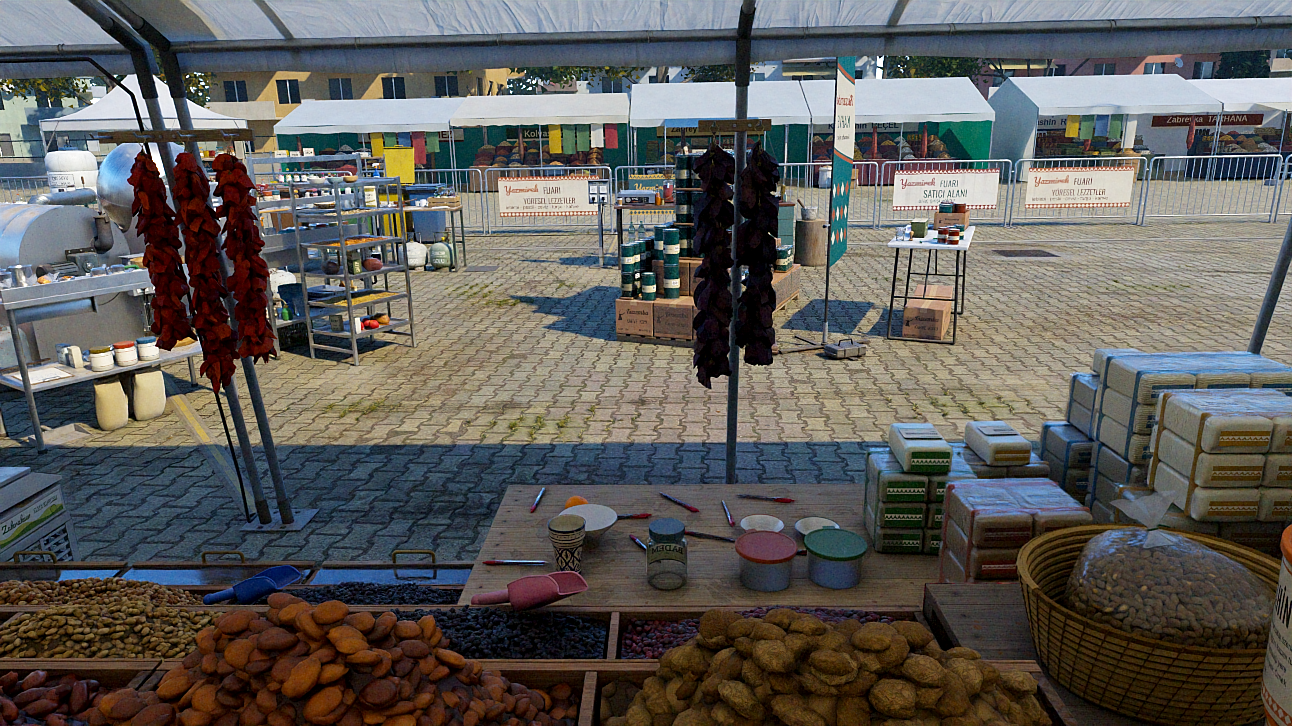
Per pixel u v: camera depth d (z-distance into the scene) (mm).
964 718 633
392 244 10709
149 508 3822
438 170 13732
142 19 2633
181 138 2868
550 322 7428
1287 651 762
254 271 2889
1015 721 699
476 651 1194
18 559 2409
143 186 2794
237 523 3655
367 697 661
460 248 12419
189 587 1843
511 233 14133
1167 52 2739
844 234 6459
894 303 7944
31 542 2454
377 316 6536
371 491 3959
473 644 1202
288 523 3619
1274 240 11608
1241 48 2737
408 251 10186
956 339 6574
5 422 5034
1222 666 956
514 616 1346
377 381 5738
